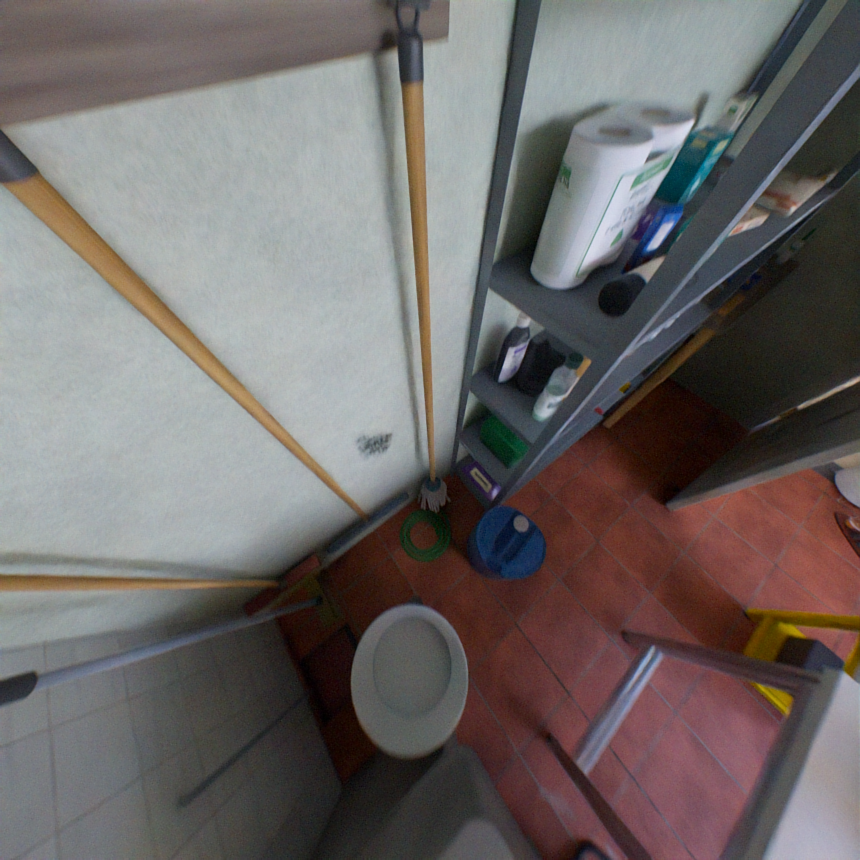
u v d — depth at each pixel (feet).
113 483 1.399
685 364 6.097
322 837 2.741
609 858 3.188
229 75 0.739
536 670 4.027
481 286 1.984
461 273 1.855
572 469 5.469
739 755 3.581
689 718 3.754
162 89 0.694
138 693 2.180
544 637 4.209
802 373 4.777
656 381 4.578
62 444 1.147
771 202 2.142
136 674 2.247
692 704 3.819
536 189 1.742
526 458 2.779
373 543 4.898
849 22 0.622
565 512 5.079
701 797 3.419
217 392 1.398
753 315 4.869
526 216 1.853
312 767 3.284
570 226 1.492
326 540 3.877
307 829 2.755
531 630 4.253
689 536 4.840
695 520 4.964
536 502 5.177
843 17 0.624
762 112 2.874
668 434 5.787
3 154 0.567
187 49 0.677
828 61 0.662
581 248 1.566
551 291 1.786
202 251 0.994
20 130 0.653
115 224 0.834
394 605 4.447
